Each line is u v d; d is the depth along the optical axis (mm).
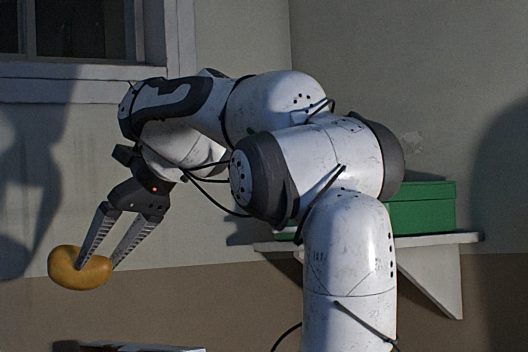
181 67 2559
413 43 2478
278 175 1504
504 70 2306
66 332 2370
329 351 1502
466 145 2380
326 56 2670
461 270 2395
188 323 2545
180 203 2550
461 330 2397
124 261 2460
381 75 2547
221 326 2596
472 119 2368
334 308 1489
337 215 1479
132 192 2026
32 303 2328
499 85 2316
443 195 2347
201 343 2562
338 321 1490
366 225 1476
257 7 2704
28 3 2402
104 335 2421
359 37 2593
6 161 2312
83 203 2410
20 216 2324
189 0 2580
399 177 1579
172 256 2531
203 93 1723
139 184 2036
